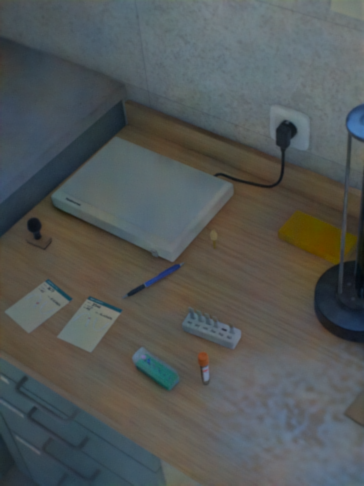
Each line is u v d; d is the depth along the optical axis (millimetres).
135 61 1706
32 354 1414
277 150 1618
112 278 1520
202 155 1739
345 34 1332
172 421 1301
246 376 1347
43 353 1414
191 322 1410
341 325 1361
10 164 1616
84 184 1650
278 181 1617
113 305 1475
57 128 1683
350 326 1358
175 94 1697
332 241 1512
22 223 1641
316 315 1418
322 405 1298
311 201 1617
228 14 1460
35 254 1579
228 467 1238
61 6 1736
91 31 1730
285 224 1551
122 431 1316
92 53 1777
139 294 1488
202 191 1607
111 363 1388
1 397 1693
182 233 1535
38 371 1388
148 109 1767
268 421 1286
